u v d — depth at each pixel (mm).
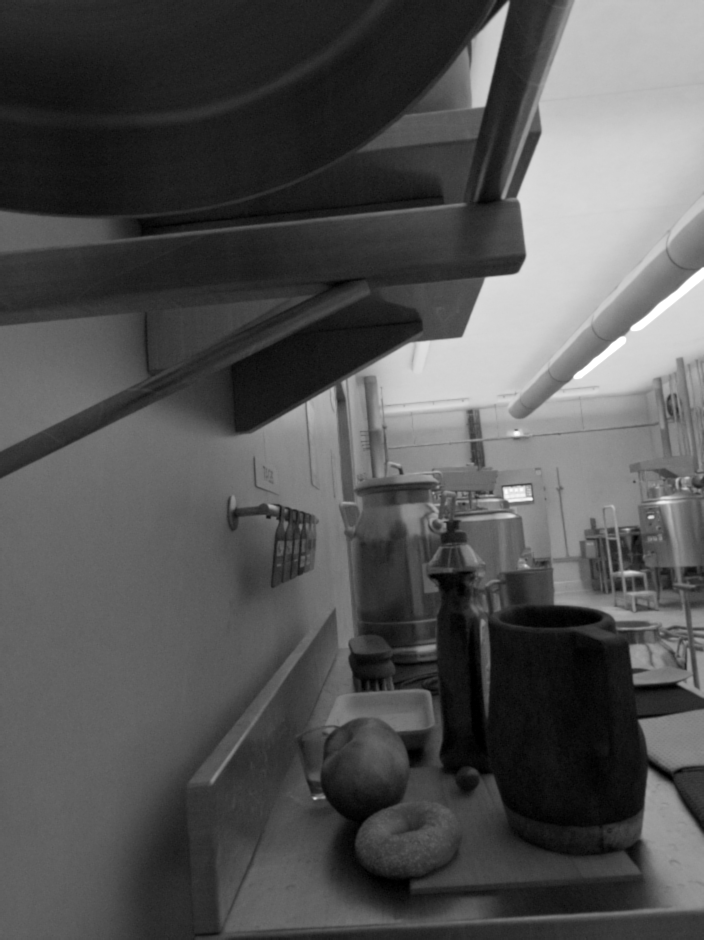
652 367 8738
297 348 921
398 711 917
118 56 177
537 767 488
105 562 457
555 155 3496
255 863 520
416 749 752
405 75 159
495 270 241
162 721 540
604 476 10509
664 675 964
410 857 466
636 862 474
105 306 245
